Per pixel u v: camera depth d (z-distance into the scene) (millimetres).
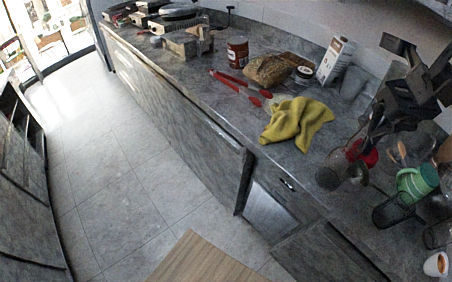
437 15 227
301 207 582
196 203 1313
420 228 333
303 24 739
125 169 1457
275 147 496
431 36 359
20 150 952
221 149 718
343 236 388
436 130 403
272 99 622
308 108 572
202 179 1214
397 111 162
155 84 962
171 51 843
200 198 1338
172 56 818
